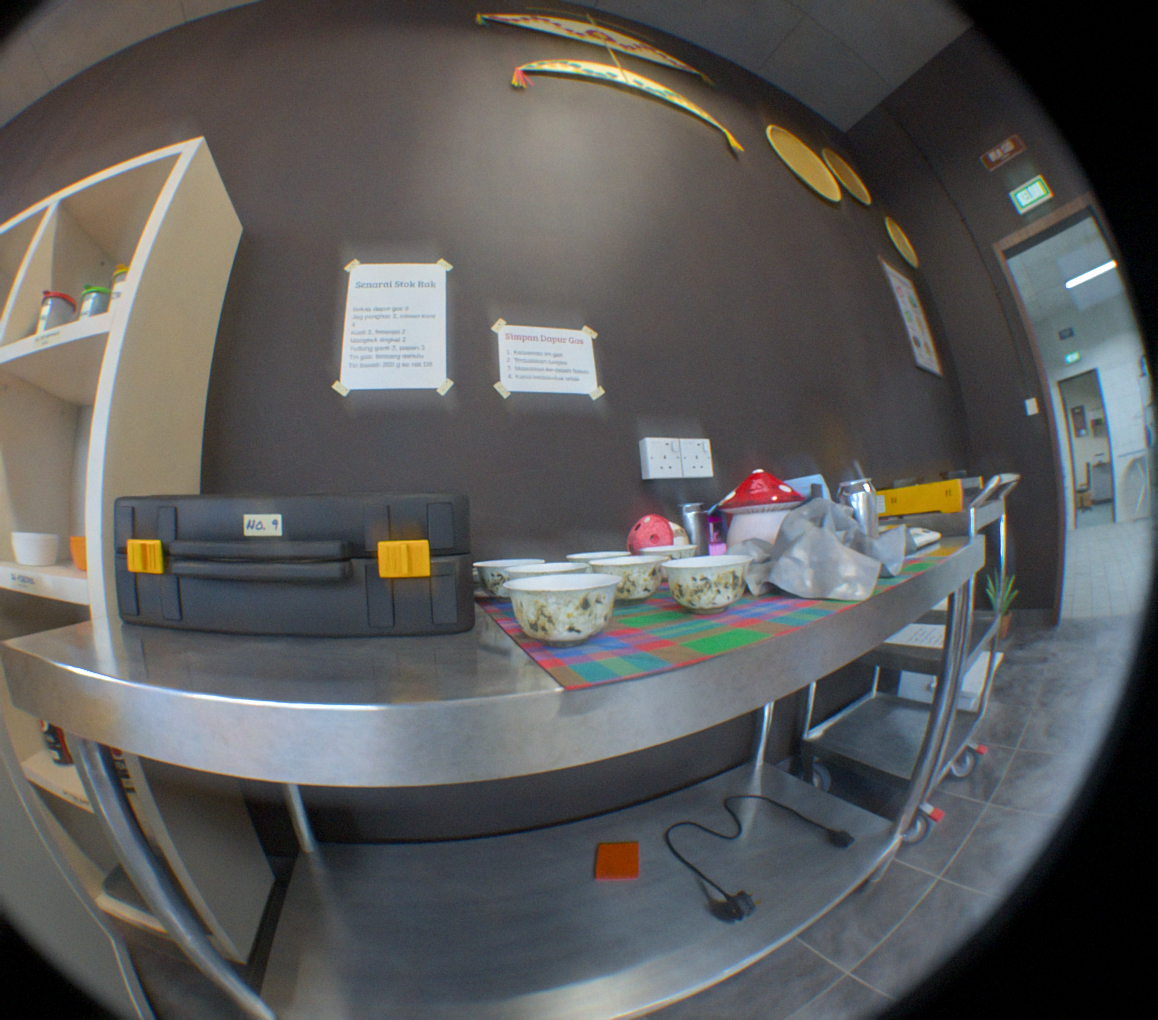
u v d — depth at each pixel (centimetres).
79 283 57.7
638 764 81.9
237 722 17.3
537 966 31.6
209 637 28.8
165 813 35.6
